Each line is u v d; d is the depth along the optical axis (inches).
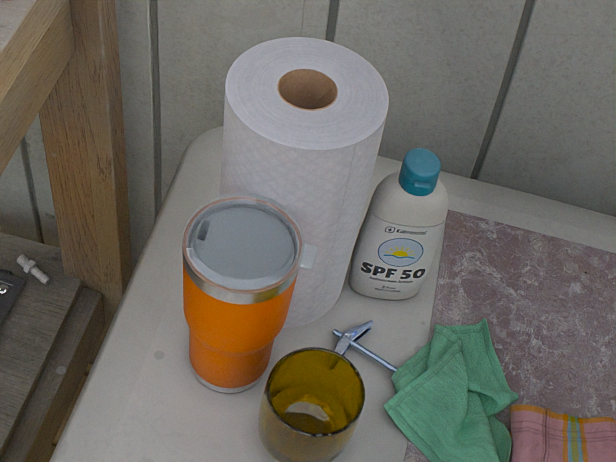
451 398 25.48
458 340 27.13
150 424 27.67
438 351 27.07
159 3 37.08
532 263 29.14
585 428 23.84
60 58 33.42
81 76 35.87
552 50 29.52
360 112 23.11
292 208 24.44
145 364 29.16
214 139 35.79
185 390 28.29
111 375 29.29
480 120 33.81
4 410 43.22
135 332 30.23
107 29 34.06
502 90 32.57
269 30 35.58
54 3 25.12
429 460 25.09
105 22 33.62
